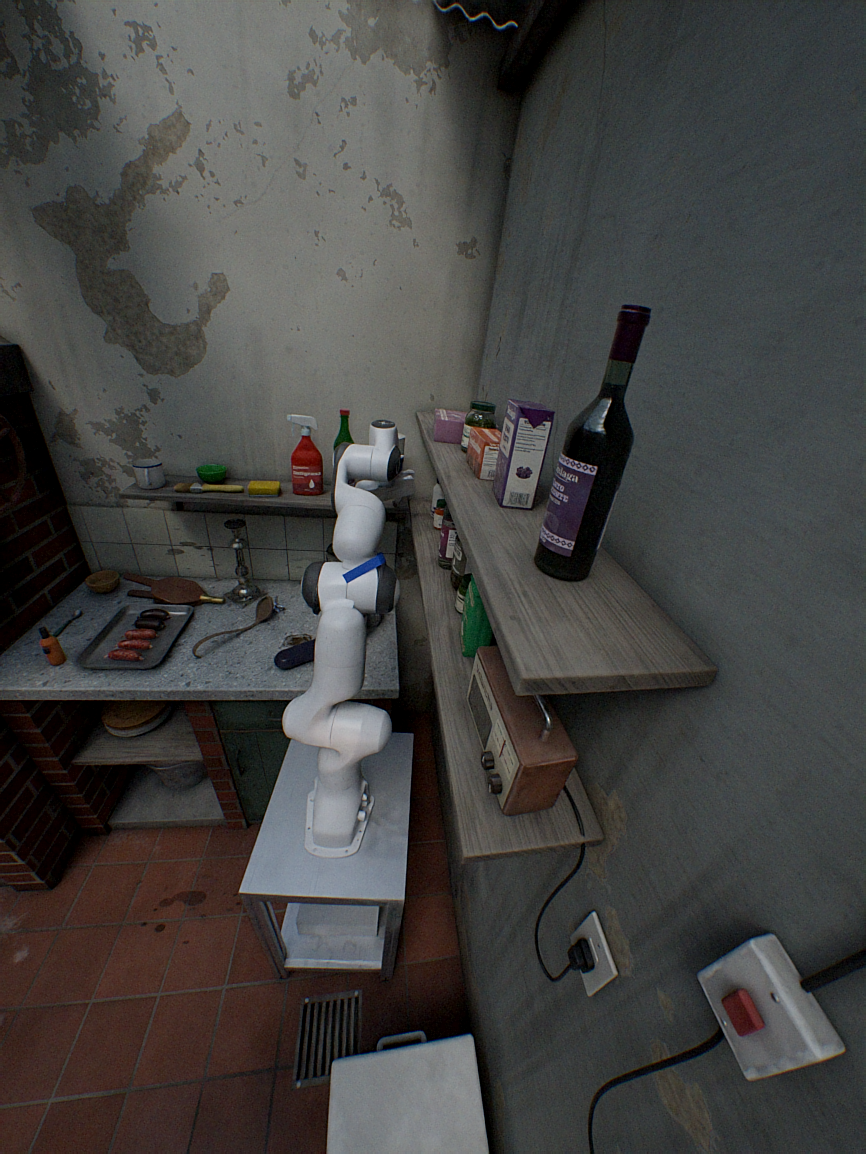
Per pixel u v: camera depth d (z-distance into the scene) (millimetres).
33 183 951
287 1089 1024
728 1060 335
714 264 396
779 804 313
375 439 1078
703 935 375
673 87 451
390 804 1086
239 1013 1139
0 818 1120
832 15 277
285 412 1354
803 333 307
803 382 307
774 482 332
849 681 269
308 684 1215
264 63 914
